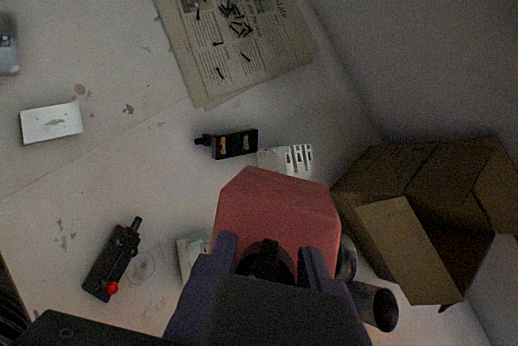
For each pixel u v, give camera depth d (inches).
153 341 3.97
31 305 21.74
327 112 35.79
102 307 23.25
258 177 12.50
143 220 25.74
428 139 34.17
